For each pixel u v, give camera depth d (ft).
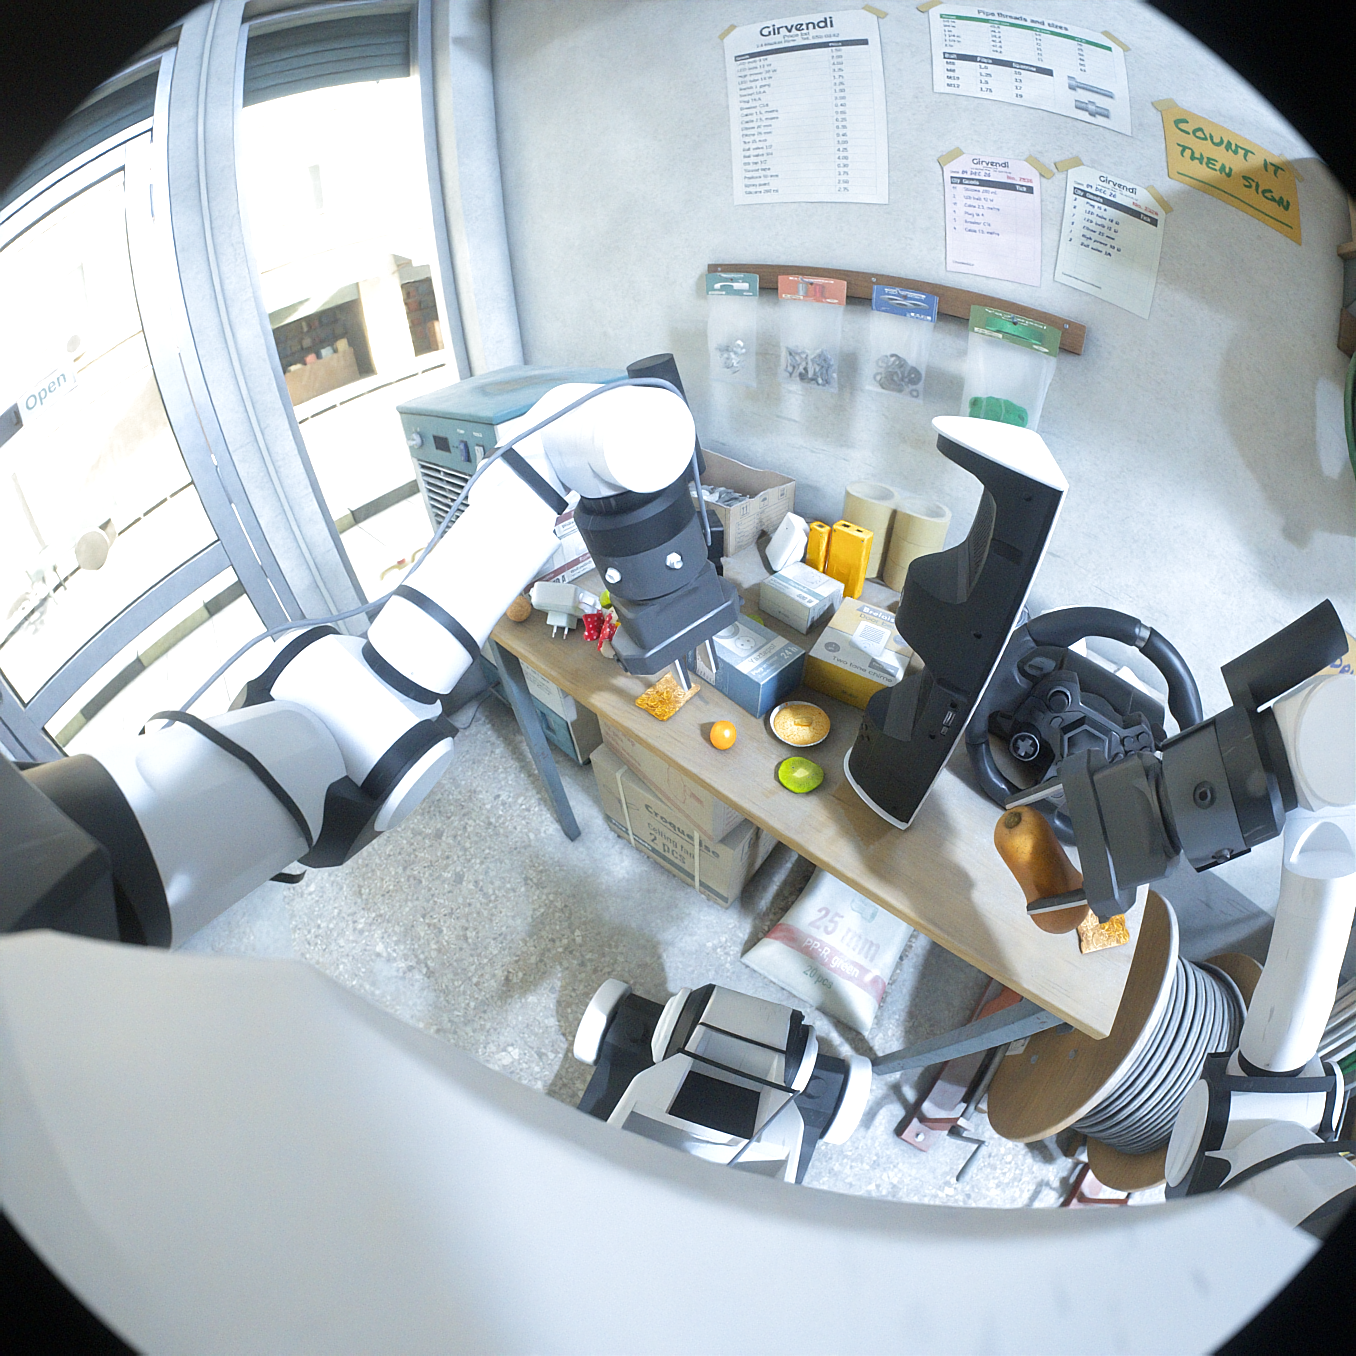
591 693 2.226
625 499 1.082
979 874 1.546
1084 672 1.534
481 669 5.741
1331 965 0.275
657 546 1.151
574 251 2.983
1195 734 0.666
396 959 3.723
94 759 0.350
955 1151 2.454
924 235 1.649
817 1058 2.676
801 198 1.863
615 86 1.711
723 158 1.888
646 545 1.138
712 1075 1.549
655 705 2.138
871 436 2.643
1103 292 1.248
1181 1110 0.489
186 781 0.471
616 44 1.395
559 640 2.485
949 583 1.206
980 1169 2.296
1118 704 1.428
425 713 0.999
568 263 3.097
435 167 2.483
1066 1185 1.953
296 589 3.596
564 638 2.476
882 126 1.286
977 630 1.114
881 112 1.219
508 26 1.359
